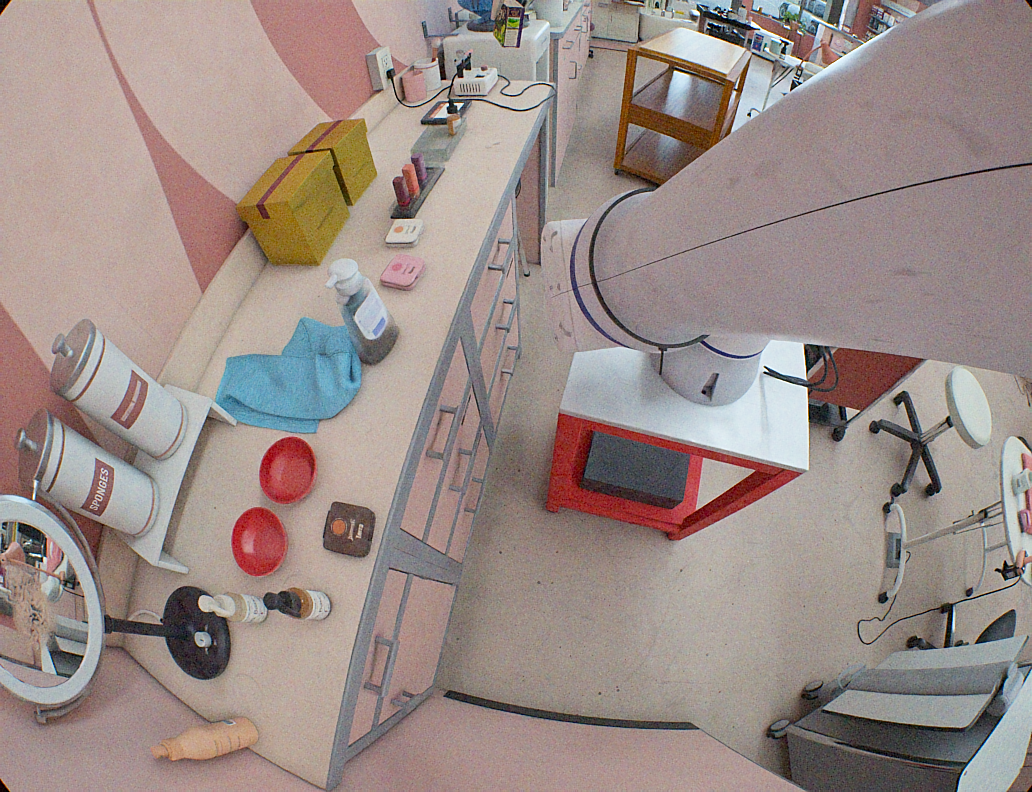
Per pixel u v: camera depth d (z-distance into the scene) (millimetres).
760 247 134
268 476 496
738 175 134
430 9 960
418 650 778
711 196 158
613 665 1068
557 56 1249
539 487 1334
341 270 448
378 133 917
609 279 341
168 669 369
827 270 105
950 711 287
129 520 355
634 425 629
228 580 445
